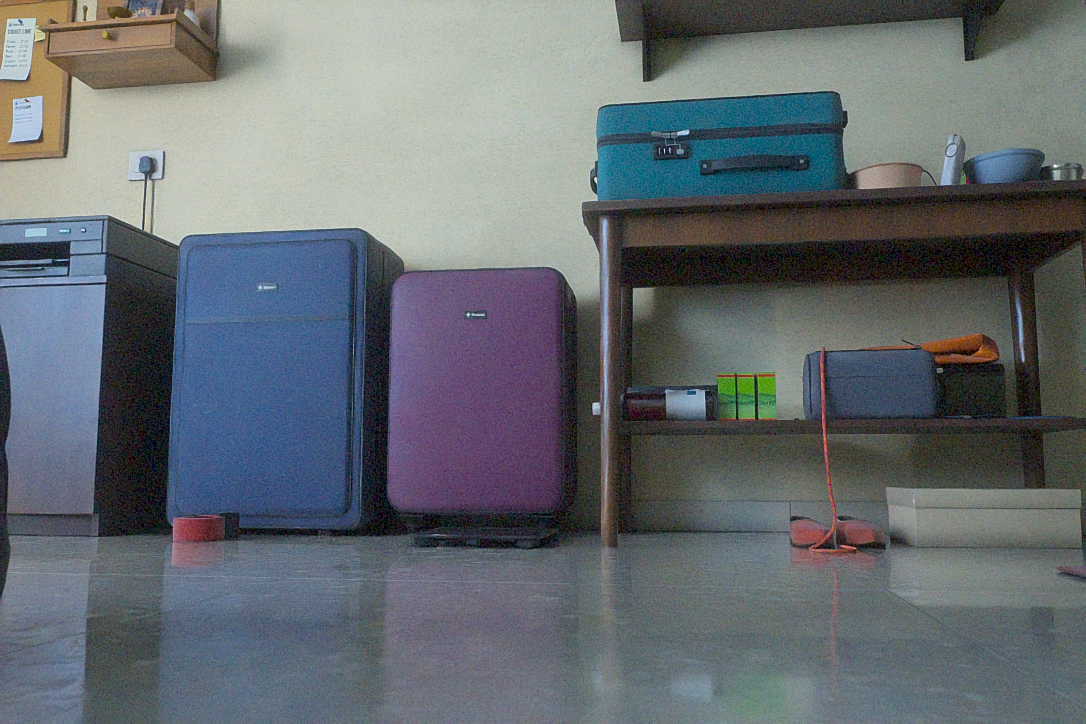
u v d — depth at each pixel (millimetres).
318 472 2165
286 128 2681
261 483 2184
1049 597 1140
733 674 709
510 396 2160
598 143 1998
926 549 1827
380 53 2662
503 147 2569
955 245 2217
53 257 2595
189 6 2697
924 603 1088
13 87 2832
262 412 2203
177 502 2215
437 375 2191
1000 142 2359
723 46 2504
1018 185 1793
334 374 2186
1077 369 2268
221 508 2193
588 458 2432
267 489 2180
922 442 2305
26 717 585
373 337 2244
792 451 2352
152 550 1791
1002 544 1864
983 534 1870
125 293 2266
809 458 2343
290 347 2211
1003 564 1537
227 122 2713
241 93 2717
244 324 2237
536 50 2587
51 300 2212
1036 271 2309
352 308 2202
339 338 2195
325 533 2180
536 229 2527
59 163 2787
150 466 2359
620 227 1950
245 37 2737
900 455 2309
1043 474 2161
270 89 2704
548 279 2180
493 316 2188
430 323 2208
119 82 2744
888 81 2422
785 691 655
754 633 887
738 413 1986
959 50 2403
